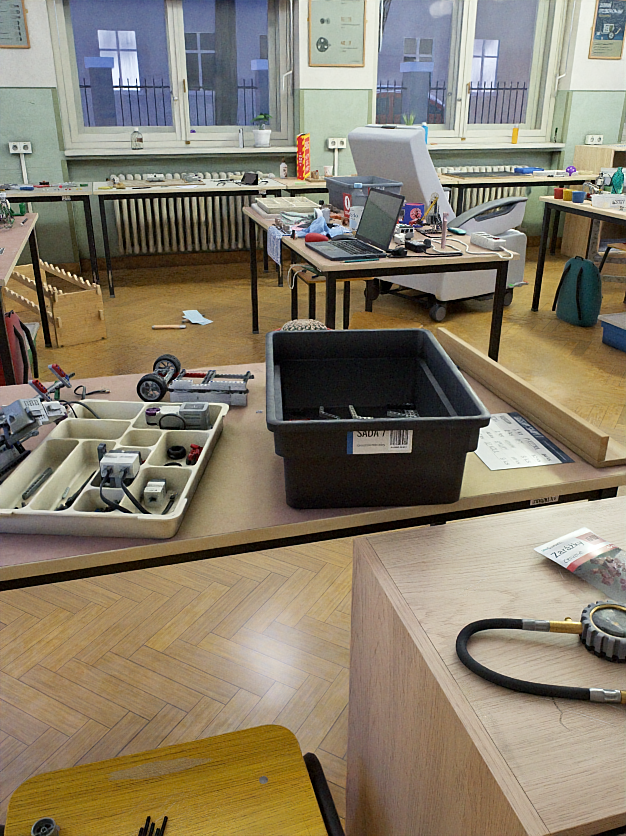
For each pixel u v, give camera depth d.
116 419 1.316
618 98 6.304
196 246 5.821
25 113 5.129
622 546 0.956
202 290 5.205
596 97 6.245
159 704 1.637
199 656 1.779
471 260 2.731
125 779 0.938
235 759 0.967
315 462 1.004
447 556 0.934
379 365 1.356
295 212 3.562
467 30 5.914
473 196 6.302
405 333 1.346
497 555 0.936
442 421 0.966
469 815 0.691
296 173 5.928
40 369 3.673
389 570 0.906
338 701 1.646
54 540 0.967
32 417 1.084
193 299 4.969
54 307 3.905
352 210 3.023
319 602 1.971
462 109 6.161
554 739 0.667
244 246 6.066
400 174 4.166
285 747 0.985
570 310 4.413
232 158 5.762
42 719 1.597
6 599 1.981
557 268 5.905
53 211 5.431
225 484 1.108
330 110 5.686
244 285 5.347
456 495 1.047
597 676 0.740
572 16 5.917
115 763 0.961
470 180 5.350
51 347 4.000
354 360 1.349
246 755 0.973
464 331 4.288
